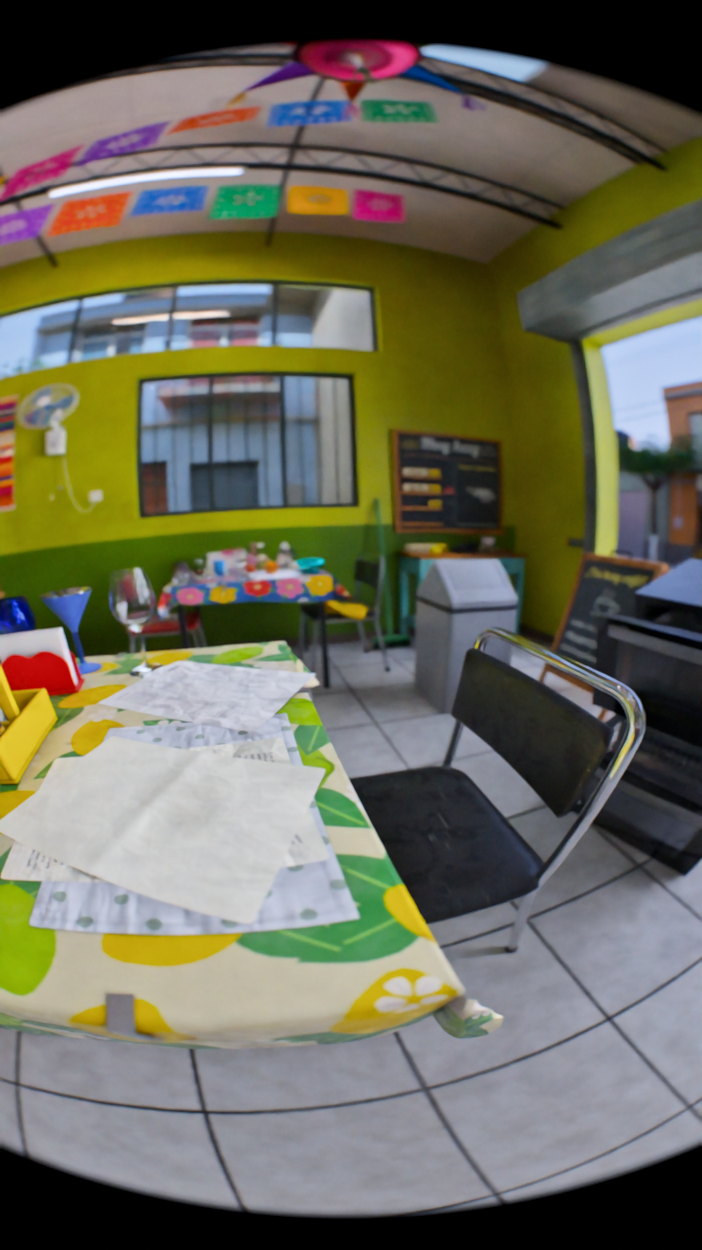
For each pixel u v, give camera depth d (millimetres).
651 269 779
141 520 2414
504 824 606
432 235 1750
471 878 484
